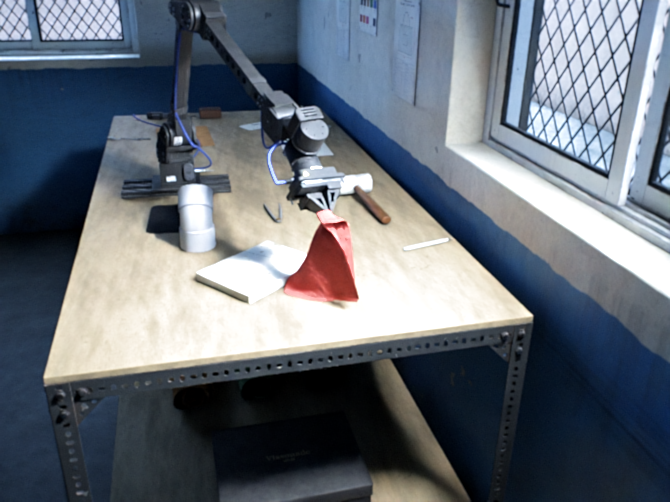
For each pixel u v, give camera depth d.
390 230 1.640
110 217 1.688
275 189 1.910
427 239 1.592
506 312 1.271
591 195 1.319
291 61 3.601
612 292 1.099
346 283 1.261
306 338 1.173
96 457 2.026
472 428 1.719
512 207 1.407
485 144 1.728
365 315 1.252
